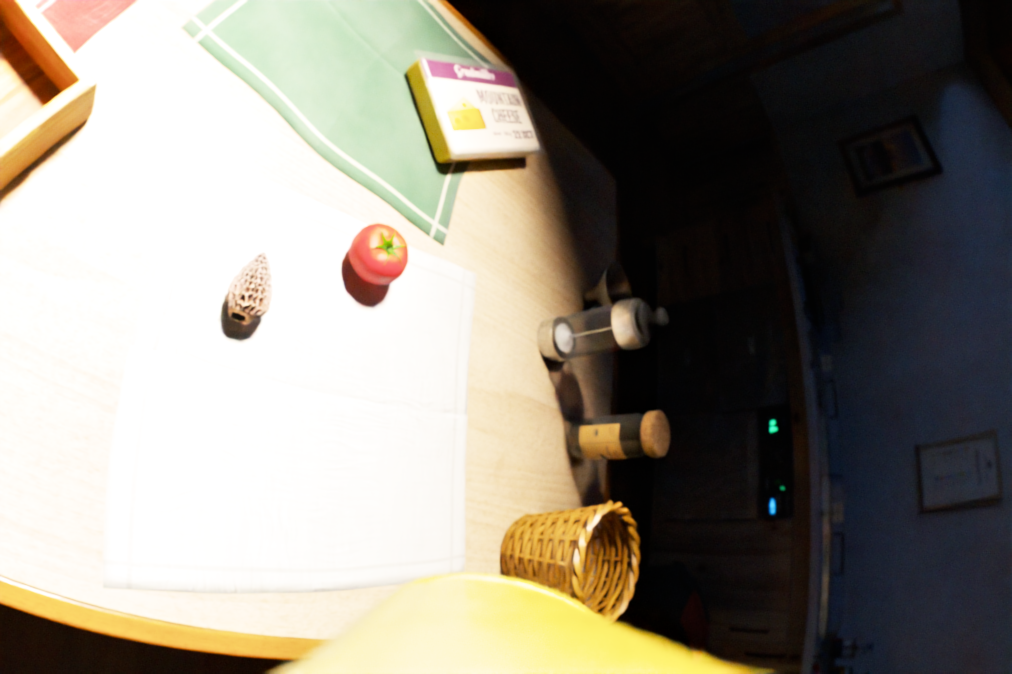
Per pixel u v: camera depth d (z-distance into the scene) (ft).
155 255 1.045
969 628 3.596
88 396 0.858
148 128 1.080
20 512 0.674
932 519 4.948
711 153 11.579
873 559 5.395
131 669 2.127
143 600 0.808
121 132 1.023
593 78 9.860
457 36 2.199
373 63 1.744
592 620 0.179
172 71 1.152
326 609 1.121
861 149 8.381
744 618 4.950
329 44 1.602
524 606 0.190
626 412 7.414
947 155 6.775
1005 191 5.599
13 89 0.784
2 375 0.721
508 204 2.156
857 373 6.975
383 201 1.633
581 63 9.604
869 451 6.262
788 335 6.375
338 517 1.232
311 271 1.369
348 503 1.266
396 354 1.523
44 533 0.699
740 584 5.239
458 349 1.724
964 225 6.177
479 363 1.786
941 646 3.800
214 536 0.979
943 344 5.910
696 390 7.148
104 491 0.828
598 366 2.399
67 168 0.907
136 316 0.982
